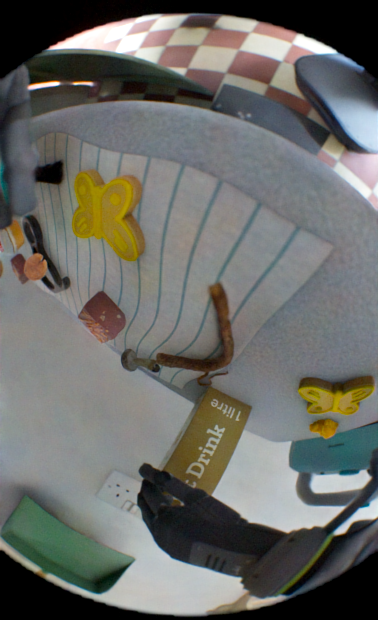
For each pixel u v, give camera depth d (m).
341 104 0.169
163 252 0.140
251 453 0.387
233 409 0.239
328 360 0.131
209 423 0.223
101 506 0.229
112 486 0.261
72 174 0.119
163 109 0.066
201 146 0.077
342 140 0.334
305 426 0.224
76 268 0.216
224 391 0.249
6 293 0.411
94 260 0.186
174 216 0.115
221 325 0.124
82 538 0.125
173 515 0.076
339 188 0.060
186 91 0.481
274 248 0.099
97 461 0.293
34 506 0.130
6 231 0.202
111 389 0.393
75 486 0.239
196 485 0.169
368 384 0.111
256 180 0.079
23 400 0.299
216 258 0.123
